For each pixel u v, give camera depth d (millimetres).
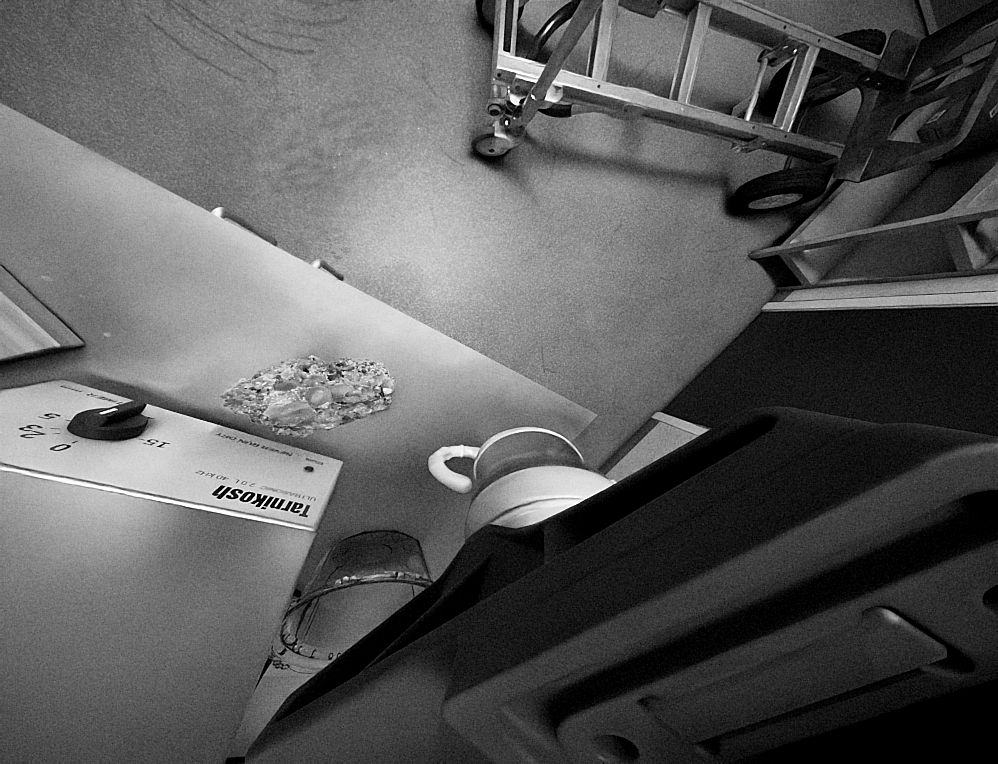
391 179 885
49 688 82
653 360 1372
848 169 936
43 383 181
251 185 814
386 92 812
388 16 759
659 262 1197
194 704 91
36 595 97
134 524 131
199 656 102
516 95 701
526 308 1133
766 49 817
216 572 129
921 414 835
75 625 95
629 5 702
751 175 1157
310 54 751
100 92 691
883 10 1050
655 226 1138
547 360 1237
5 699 77
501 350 1171
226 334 215
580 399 1353
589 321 1218
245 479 186
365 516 302
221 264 199
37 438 146
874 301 1080
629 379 1379
